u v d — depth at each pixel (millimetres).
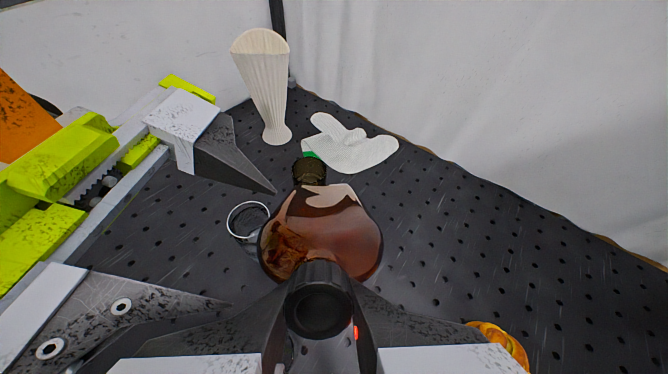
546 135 436
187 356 56
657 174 377
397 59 519
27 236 84
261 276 391
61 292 75
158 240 417
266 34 459
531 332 367
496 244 463
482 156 539
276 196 497
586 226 493
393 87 570
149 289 92
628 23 295
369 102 659
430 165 593
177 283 375
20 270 79
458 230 477
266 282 386
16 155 78
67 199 89
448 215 501
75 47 374
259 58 391
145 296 90
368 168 570
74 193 91
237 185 156
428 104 544
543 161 473
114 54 419
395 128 653
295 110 701
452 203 520
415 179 562
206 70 570
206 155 133
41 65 359
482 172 563
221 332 67
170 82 146
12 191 78
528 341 359
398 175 562
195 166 145
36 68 357
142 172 118
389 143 629
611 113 366
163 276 380
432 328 69
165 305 94
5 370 64
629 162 386
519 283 416
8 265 79
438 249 447
